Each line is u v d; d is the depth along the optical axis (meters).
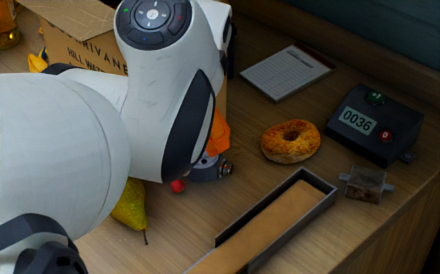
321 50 1.258
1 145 0.291
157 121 0.579
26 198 0.297
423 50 1.122
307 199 1.008
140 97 0.579
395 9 1.122
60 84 0.371
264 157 1.100
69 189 0.326
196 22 0.567
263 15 1.333
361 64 1.197
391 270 1.218
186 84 0.589
